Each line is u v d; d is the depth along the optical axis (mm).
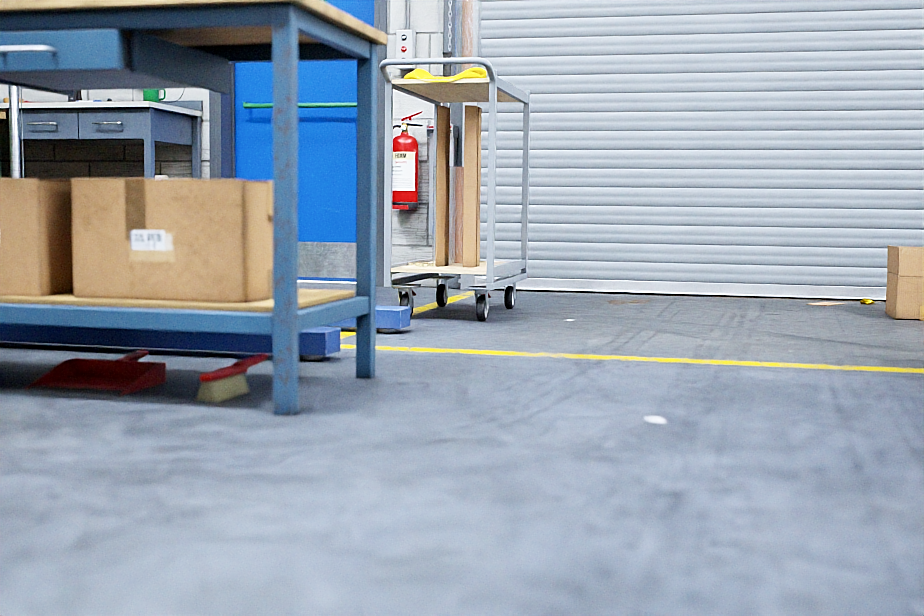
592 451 1956
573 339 3657
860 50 5332
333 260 6248
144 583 1243
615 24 5580
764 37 5423
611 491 1678
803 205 5449
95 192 2373
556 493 1662
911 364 3147
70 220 2526
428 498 1624
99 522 1479
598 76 5621
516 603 1195
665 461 1885
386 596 1212
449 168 4357
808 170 5431
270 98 6252
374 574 1284
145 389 2555
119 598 1194
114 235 2373
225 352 3221
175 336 3130
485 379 2771
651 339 3684
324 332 3028
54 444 1957
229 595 1208
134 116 5658
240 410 2307
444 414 2291
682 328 4046
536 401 2461
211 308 2315
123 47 2292
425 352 3278
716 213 5547
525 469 1814
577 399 2494
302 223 6273
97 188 2372
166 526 1465
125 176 6330
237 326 2265
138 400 2410
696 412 2350
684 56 5517
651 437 2084
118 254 2374
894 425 2232
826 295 5460
